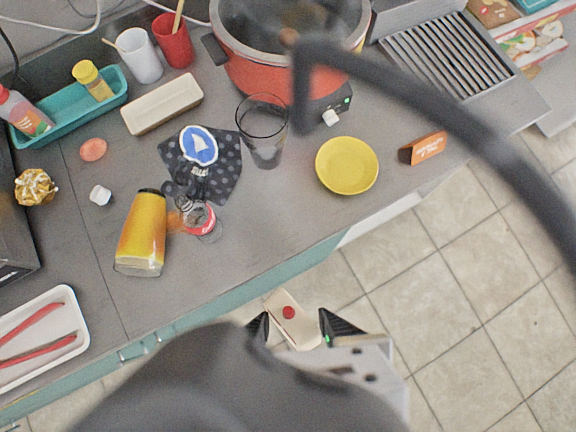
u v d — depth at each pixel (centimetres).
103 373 108.2
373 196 62.6
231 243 60.0
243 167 63.9
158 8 63.5
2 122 62.0
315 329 26.3
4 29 53.1
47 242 59.6
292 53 6.2
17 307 56.2
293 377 8.9
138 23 64.2
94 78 59.1
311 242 60.2
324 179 61.7
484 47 70.4
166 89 66.2
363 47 72.0
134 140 65.3
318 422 6.9
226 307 105.4
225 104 67.5
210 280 58.3
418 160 63.7
